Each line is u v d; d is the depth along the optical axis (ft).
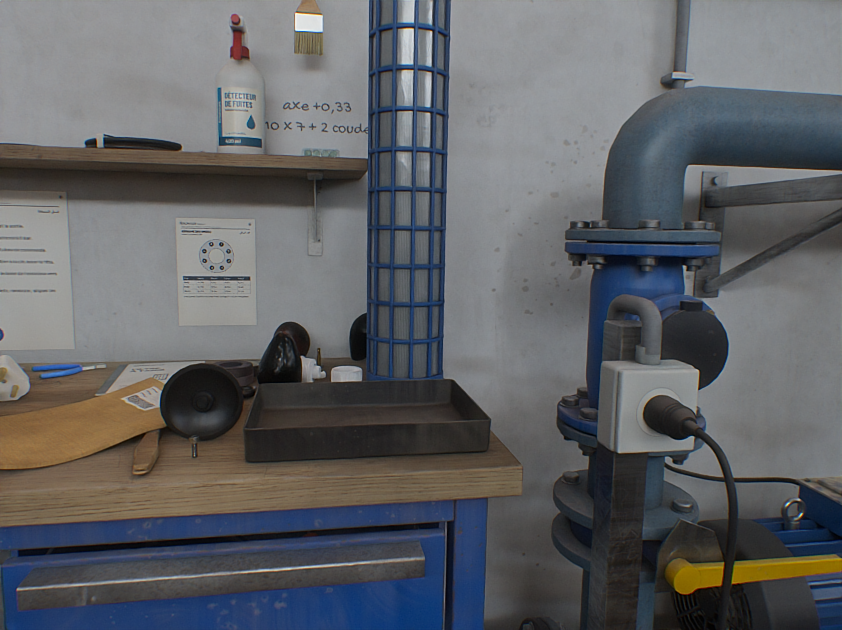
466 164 4.041
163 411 2.303
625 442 1.944
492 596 4.479
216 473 2.048
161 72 3.654
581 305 4.310
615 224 2.873
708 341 2.587
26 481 1.957
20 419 2.542
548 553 4.514
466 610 2.308
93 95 3.606
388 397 2.849
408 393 2.865
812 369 4.707
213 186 3.786
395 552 2.093
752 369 4.615
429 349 3.068
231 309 3.894
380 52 2.923
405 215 2.958
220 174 3.739
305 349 3.695
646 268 2.689
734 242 4.454
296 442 2.149
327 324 4.017
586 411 2.897
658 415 1.868
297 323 3.699
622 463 2.120
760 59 4.308
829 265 4.616
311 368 3.171
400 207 2.956
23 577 1.955
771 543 3.181
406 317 3.021
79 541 2.029
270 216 3.867
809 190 3.441
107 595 1.898
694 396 1.966
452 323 4.163
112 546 2.691
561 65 4.068
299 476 2.036
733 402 4.623
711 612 3.279
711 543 2.696
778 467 4.767
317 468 2.106
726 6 4.215
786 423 4.728
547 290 4.252
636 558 2.178
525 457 4.383
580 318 4.321
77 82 3.583
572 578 4.575
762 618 2.950
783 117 2.830
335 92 3.840
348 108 3.866
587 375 3.070
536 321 4.267
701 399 4.572
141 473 1.988
